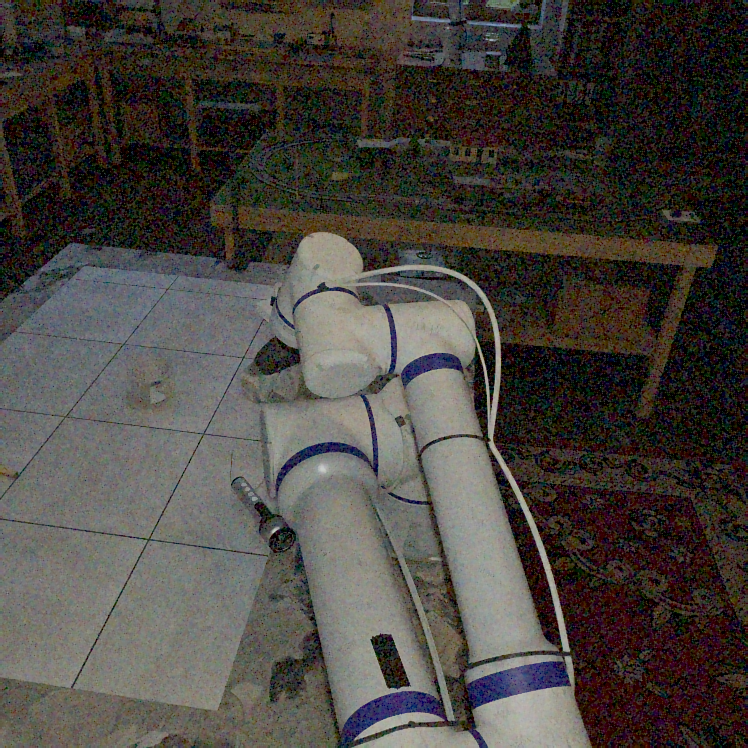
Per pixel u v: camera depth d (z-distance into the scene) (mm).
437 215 2674
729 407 3121
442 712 795
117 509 1391
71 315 1983
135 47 4844
